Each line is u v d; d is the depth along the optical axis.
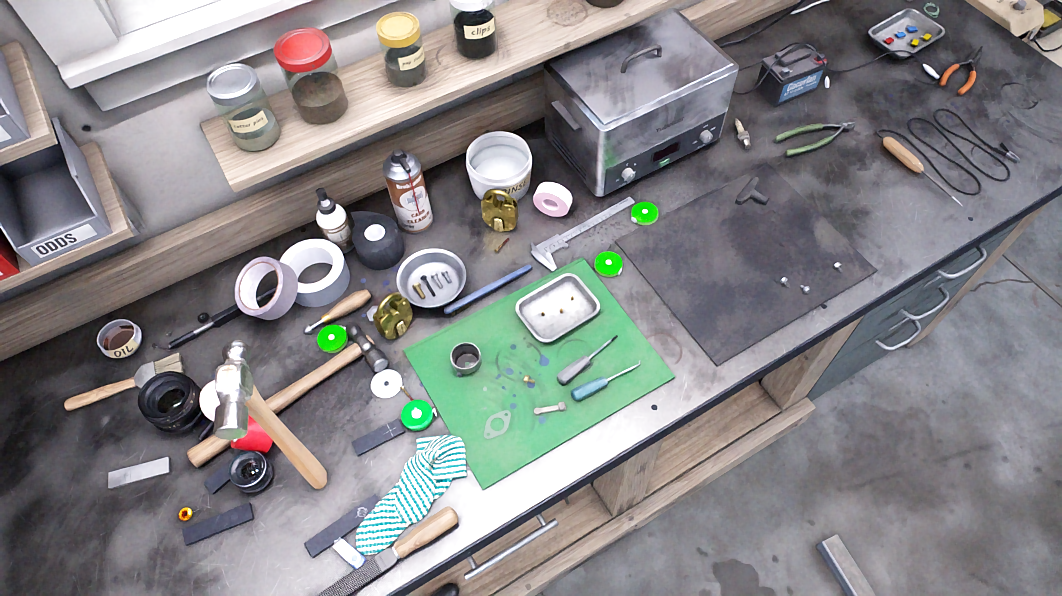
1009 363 2.190
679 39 1.337
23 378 1.216
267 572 1.048
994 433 2.076
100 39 0.955
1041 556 1.900
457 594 1.625
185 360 1.229
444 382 1.196
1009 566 1.889
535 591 1.699
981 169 1.413
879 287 1.281
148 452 1.145
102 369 1.222
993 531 1.935
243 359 0.831
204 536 1.070
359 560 1.046
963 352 2.211
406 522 1.075
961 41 1.608
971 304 2.298
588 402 1.173
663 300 1.272
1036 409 2.112
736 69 1.300
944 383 2.159
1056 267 2.365
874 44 1.605
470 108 1.402
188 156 1.177
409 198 1.274
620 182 1.370
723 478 2.022
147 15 1.000
